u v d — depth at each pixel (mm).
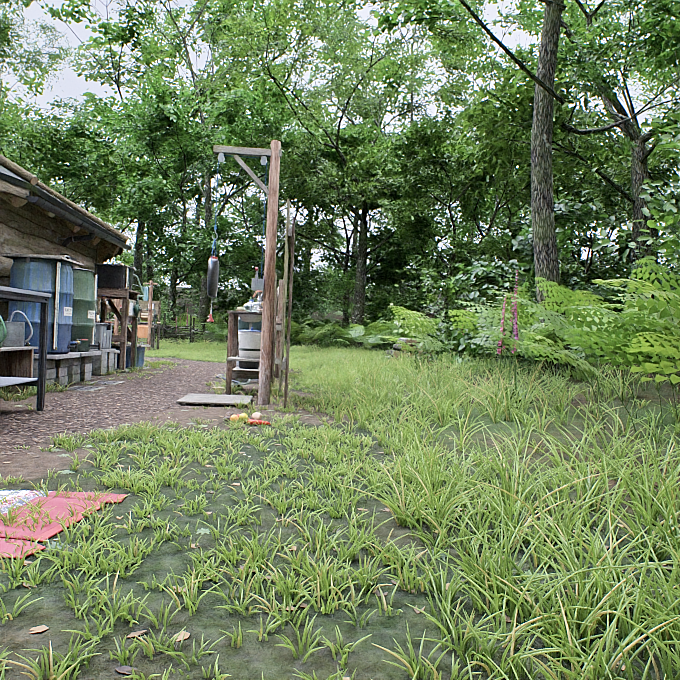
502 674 1012
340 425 4141
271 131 21732
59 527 1784
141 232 41344
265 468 2723
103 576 1468
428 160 19726
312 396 5800
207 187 28754
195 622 1261
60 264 5517
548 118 8803
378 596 1429
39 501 1955
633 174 17083
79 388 5666
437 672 1112
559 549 1819
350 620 1301
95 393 5359
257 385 6915
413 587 1470
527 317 7963
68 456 2654
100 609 1297
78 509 1966
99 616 1240
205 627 1242
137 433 3452
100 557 1495
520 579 1460
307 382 7399
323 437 3384
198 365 10188
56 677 1031
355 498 2131
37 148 23480
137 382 6590
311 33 18489
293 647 1139
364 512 2113
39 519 1834
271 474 2517
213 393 5825
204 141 23627
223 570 1465
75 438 3107
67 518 1840
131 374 7635
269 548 1635
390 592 1455
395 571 1588
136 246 41321
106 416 4033
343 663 1101
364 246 24702
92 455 2817
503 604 1274
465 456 3228
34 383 4152
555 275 8701
